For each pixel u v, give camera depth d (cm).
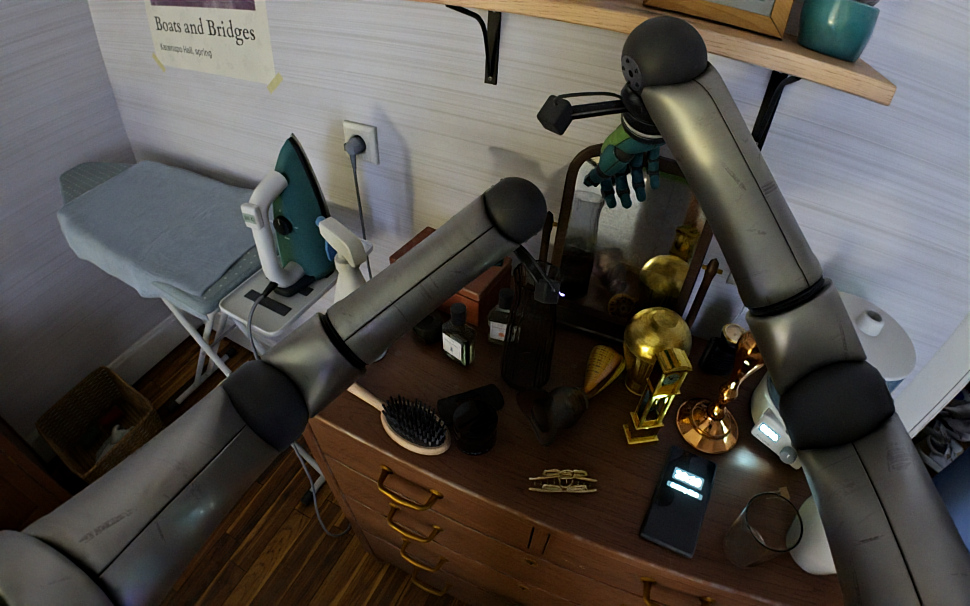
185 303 76.2
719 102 33.9
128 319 145.5
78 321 125.8
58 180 108.7
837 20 40.7
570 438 65.1
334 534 124.5
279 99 93.0
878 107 54.1
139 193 100.8
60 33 95.1
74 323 124.4
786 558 52.4
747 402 72.7
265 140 102.0
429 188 91.6
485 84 74.5
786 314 33.3
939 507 21.8
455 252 45.4
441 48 73.4
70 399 122.9
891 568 19.9
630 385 72.3
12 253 99.5
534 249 90.6
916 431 81.2
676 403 71.6
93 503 19.7
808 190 64.4
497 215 47.1
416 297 44.5
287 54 85.3
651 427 62.3
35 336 111.2
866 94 39.2
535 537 62.2
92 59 107.2
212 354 117.1
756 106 60.9
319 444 73.7
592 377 70.6
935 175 55.3
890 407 30.5
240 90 95.8
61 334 120.3
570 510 56.6
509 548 68.4
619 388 73.0
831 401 31.3
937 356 70.7
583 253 74.4
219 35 88.6
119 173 107.9
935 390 74.4
